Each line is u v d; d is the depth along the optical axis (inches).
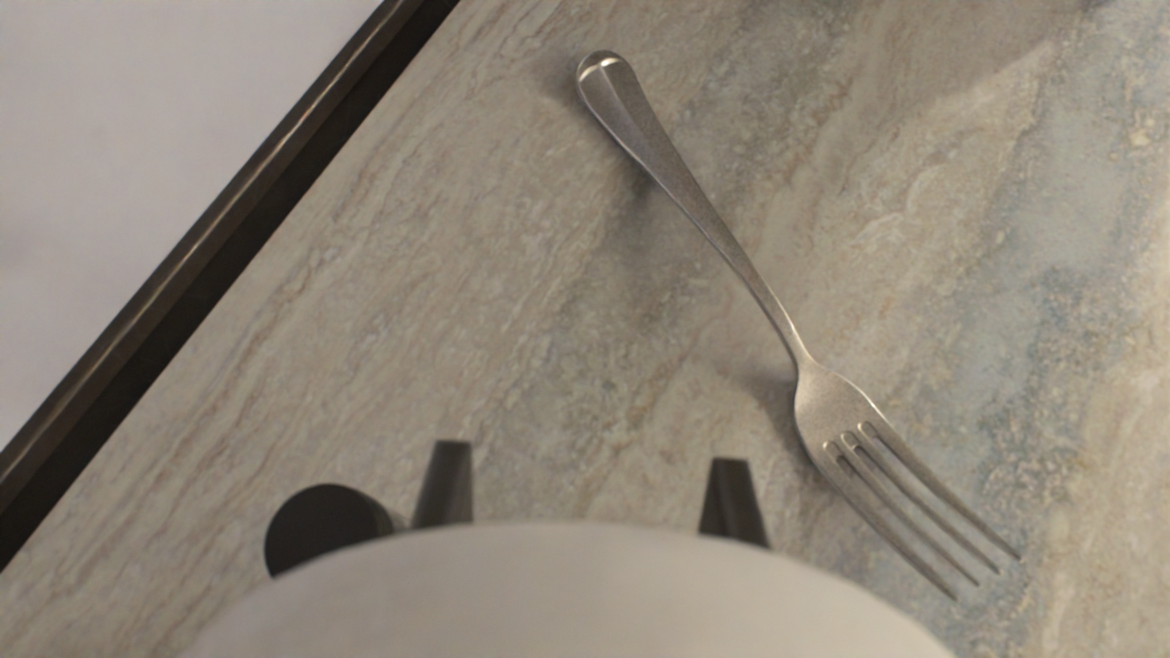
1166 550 8.35
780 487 8.70
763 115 10.50
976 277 9.56
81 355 9.16
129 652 8.24
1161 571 8.27
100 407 9.33
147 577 8.52
